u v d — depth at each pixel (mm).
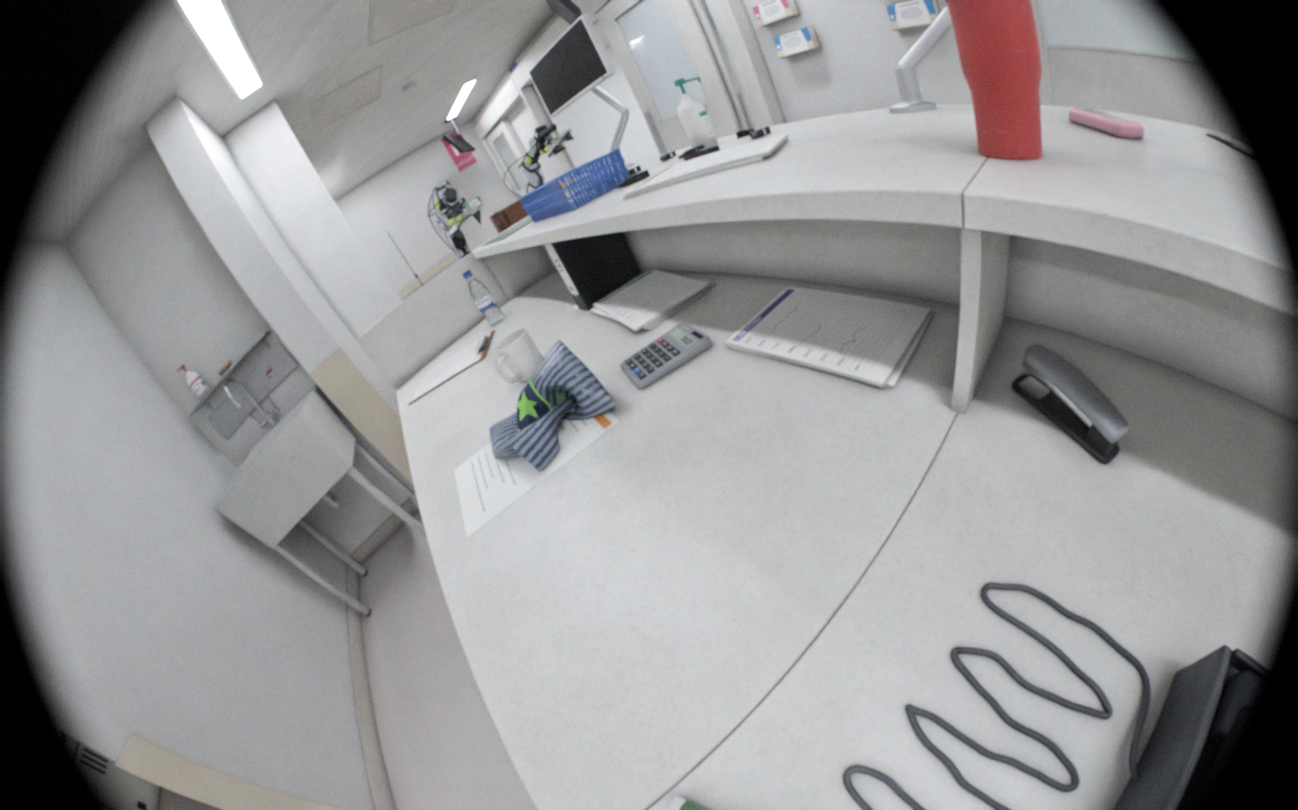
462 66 2579
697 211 441
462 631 433
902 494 342
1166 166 130
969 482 314
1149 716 104
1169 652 118
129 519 644
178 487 972
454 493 662
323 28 991
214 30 488
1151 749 85
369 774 943
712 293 808
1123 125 182
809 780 211
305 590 1451
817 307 600
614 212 591
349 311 2021
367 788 888
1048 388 320
